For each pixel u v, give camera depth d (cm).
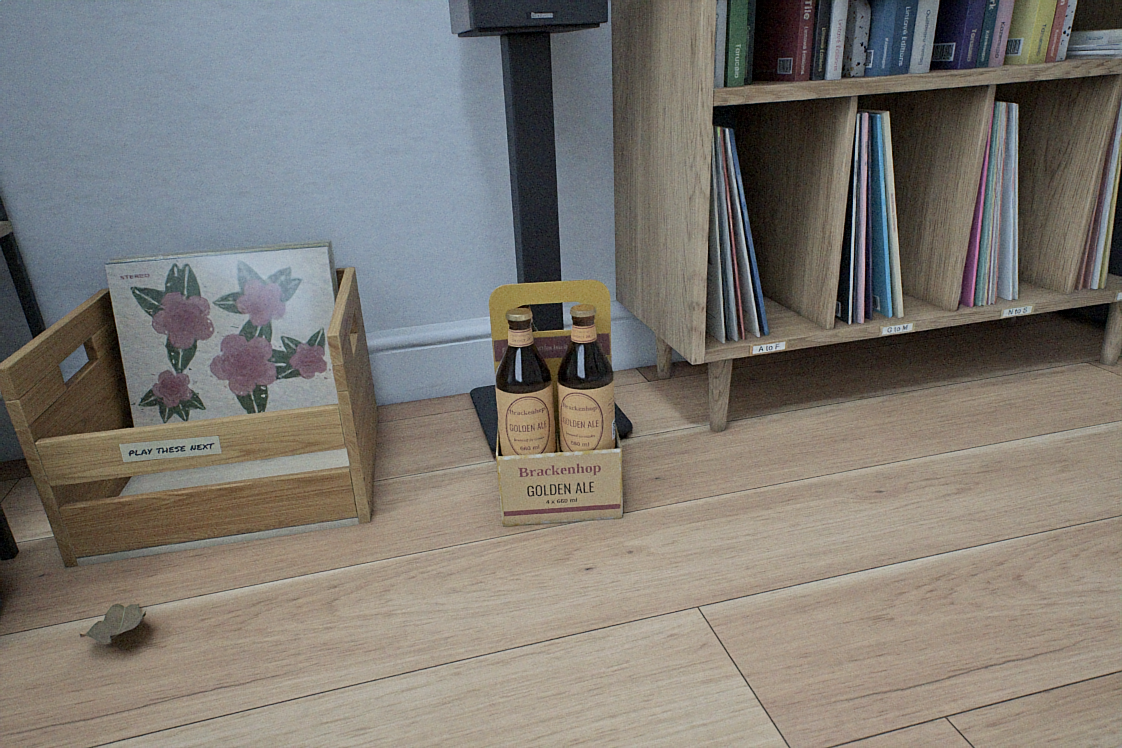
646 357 145.7
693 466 110.7
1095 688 70.7
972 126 110.7
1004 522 94.8
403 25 115.7
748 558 90.3
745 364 145.2
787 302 125.0
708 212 101.7
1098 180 117.7
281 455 95.0
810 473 107.4
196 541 97.3
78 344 102.3
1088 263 125.3
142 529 95.2
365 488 99.3
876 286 118.8
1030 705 69.2
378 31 115.2
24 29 104.4
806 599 83.2
